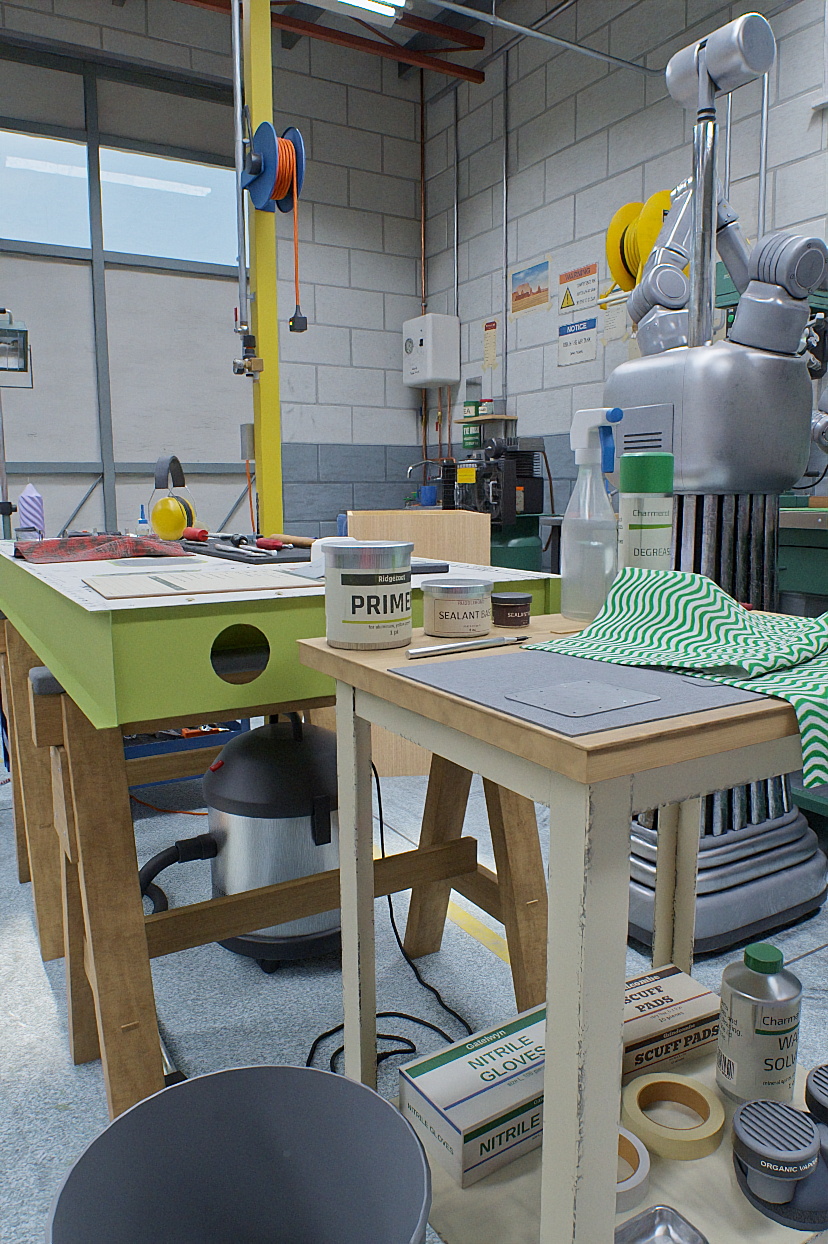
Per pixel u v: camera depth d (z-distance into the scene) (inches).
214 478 170.01
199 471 166.78
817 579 82.40
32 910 77.60
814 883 73.58
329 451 177.06
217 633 36.04
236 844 65.60
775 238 64.82
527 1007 55.81
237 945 66.41
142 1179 30.65
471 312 169.46
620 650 31.86
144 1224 30.73
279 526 98.96
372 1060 38.46
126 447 160.67
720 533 69.07
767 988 37.64
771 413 66.45
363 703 33.44
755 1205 32.70
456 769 63.08
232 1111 32.61
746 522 69.08
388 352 181.01
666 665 28.75
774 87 107.98
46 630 50.60
